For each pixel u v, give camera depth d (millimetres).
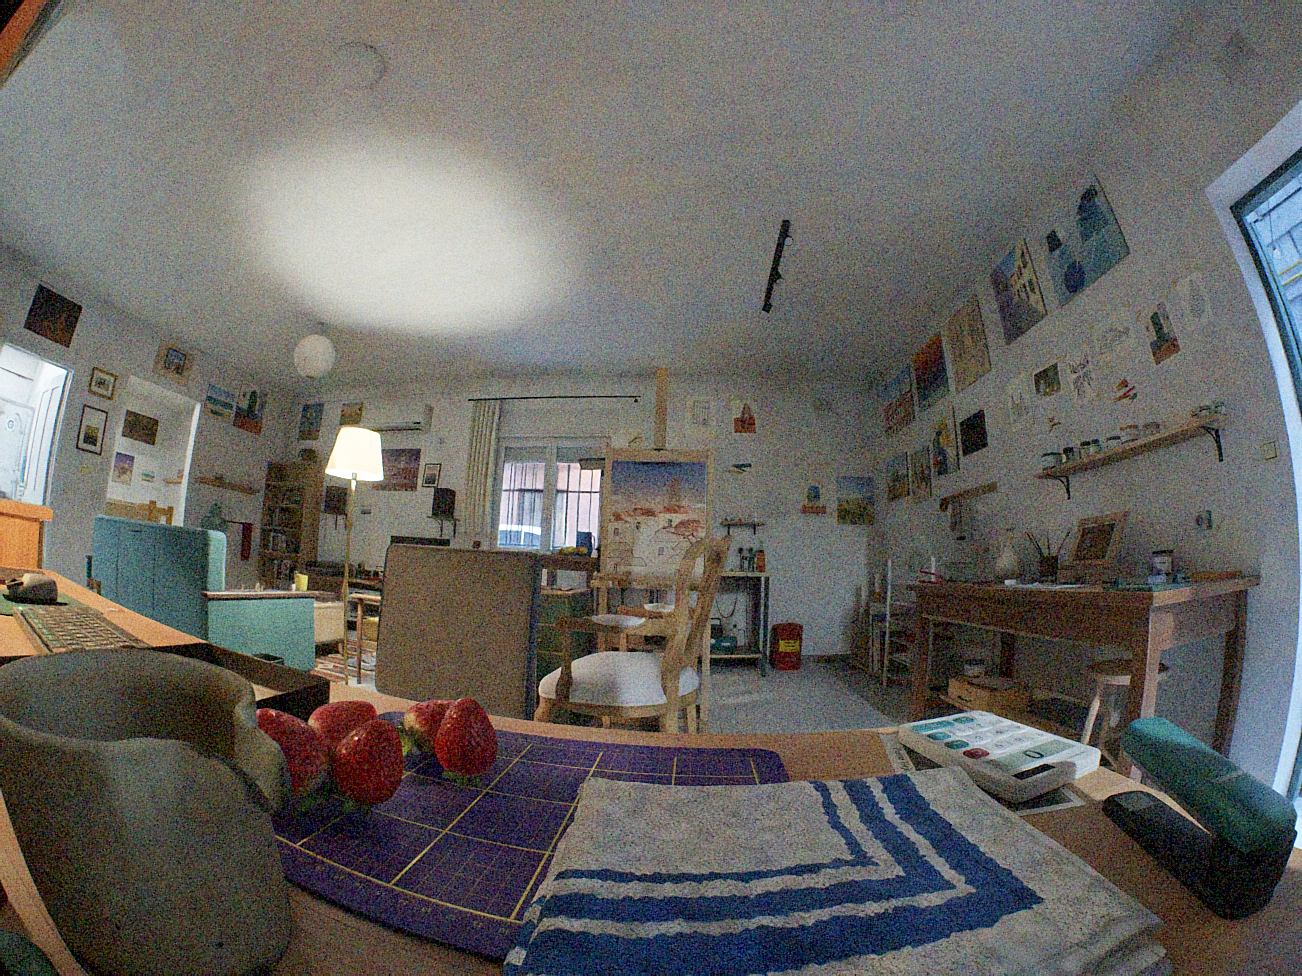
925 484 3499
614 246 2675
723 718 2629
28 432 1823
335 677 2551
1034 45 936
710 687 3381
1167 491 1209
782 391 4646
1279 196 1001
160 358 2769
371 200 2014
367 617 4103
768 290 3069
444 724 217
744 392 4658
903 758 277
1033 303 2001
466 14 1060
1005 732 261
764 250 2664
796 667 3987
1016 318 2179
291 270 2480
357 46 1045
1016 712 1610
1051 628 1218
